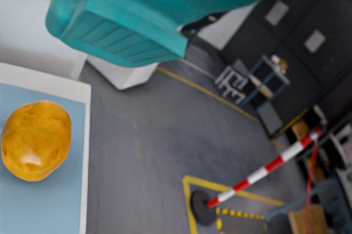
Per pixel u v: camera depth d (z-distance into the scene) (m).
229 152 1.846
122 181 1.272
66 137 0.207
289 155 0.787
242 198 1.575
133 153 1.414
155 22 0.060
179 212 1.286
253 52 2.804
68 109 0.316
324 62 1.535
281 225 1.613
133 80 1.671
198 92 2.261
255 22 2.691
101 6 0.054
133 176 1.316
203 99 2.213
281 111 2.290
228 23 3.114
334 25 1.253
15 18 0.340
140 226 1.155
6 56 0.408
